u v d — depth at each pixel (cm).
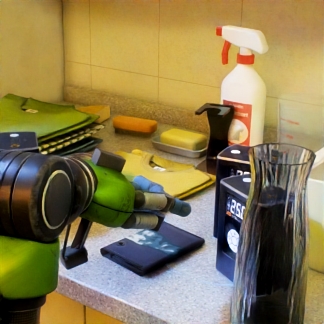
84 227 64.3
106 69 148.6
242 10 123.8
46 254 50.7
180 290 76.4
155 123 130.2
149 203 63.7
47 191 49.4
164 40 136.6
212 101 133.8
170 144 123.5
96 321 81.8
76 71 154.4
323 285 78.1
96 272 80.0
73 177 54.9
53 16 149.3
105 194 60.3
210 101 134.1
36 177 48.5
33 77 148.4
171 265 82.0
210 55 130.9
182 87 137.3
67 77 156.7
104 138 130.5
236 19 125.1
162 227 89.3
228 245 77.3
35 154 51.1
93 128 124.0
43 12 146.5
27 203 48.1
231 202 75.2
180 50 134.9
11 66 142.1
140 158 115.0
